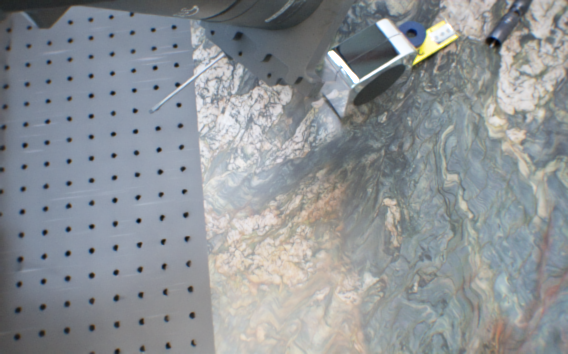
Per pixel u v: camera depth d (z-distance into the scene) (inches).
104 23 20.71
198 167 18.56
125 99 19.59
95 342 16.87
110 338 16.88
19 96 19.89
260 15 6.50
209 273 17.32
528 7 19.13
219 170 18.45
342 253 17.27
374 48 15.93
